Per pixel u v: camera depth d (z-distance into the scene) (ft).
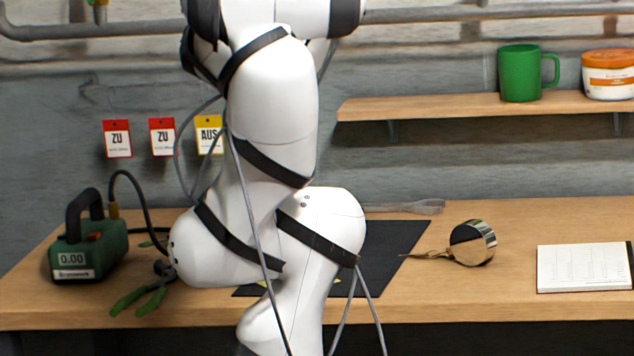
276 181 6.516
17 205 10.335
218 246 6.692
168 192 10.183
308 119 6.392
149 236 9.640
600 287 8.267
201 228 6.693
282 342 6.948
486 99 9.531
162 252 9.079
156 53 9.852
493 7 9.176
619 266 8.513
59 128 10.108
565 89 9.648
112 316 8.357
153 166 10.130
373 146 9.919
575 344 10.251
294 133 6.378
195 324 8.472
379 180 9.994
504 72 9.360
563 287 8.276
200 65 7.555
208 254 6.703
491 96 9.595
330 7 6.298
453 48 9.632
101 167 10.172
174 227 6.783
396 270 8.738
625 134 9.711
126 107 10.005
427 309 8.291
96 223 9.156
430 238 9.257
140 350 10.622
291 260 6.848
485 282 8.505
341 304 8.340
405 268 8.796
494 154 9.850
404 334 10.362
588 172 9.824
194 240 6.695
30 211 10.343
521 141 9.799
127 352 10.639
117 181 10.195
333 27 6.360
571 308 8.199
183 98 9.940
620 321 10.159
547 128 9.750
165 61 9.865
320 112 9.875
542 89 9.462
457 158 9.886
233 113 6.366
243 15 6.253
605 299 8.166
